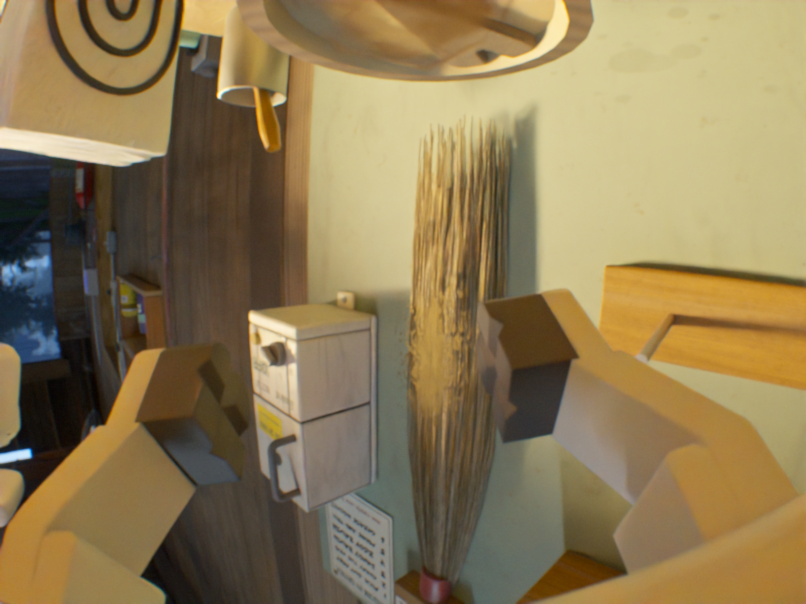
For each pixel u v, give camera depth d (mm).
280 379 436
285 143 626
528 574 363
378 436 499
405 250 435
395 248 445
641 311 261
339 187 503
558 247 318
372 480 503
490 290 349
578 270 309
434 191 349
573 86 290
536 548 355
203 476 60
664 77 243
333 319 443
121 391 55
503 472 375
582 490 320
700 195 240
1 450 3993
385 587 528
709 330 231
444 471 379
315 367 422
